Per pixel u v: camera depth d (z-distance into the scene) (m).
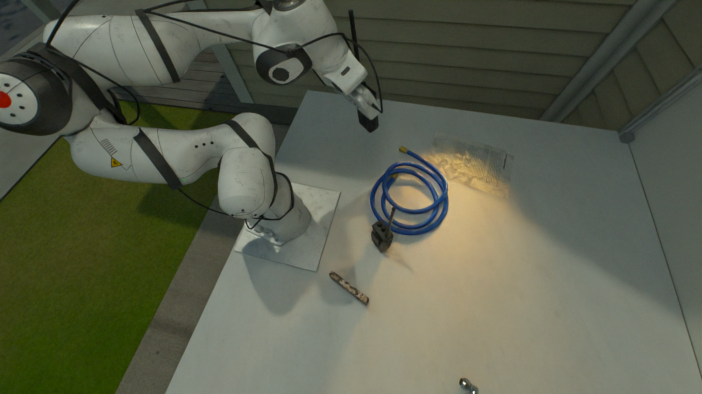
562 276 0.712
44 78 0.352
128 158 0.437
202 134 0.487
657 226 0.756
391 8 1.156
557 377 0.605
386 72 1.450
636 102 0.959
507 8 1.058
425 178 0.869
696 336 0.610
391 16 1.182
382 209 0.835
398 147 0.967
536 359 0.625
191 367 0.664
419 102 1.587
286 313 0.714
